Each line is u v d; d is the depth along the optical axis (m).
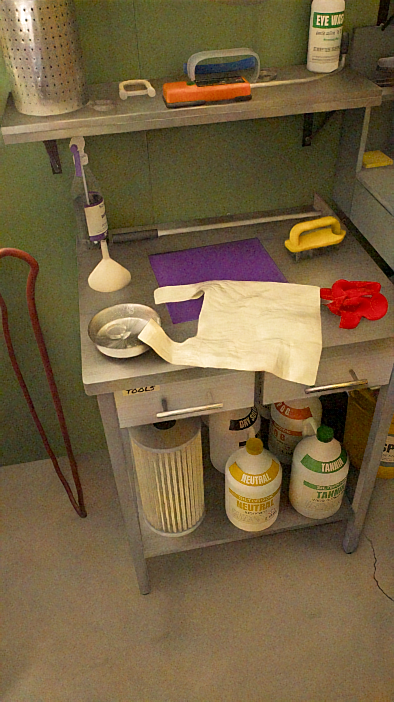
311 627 1.583
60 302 1.654
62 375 1.834
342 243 1.427
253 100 1.158
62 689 1.487
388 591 1.653
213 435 1.643
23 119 1.122
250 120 1.417
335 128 1.471
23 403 1.880
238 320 1.185
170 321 1.207
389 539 1.779
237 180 1.513
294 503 1.603
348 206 1.494
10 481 2.006
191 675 1.501
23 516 1.894
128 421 1.183
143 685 1.487
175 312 1.220
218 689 1.473
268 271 1.332
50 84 1.095
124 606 1.649
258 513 1.507
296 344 1.126
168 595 1.669
